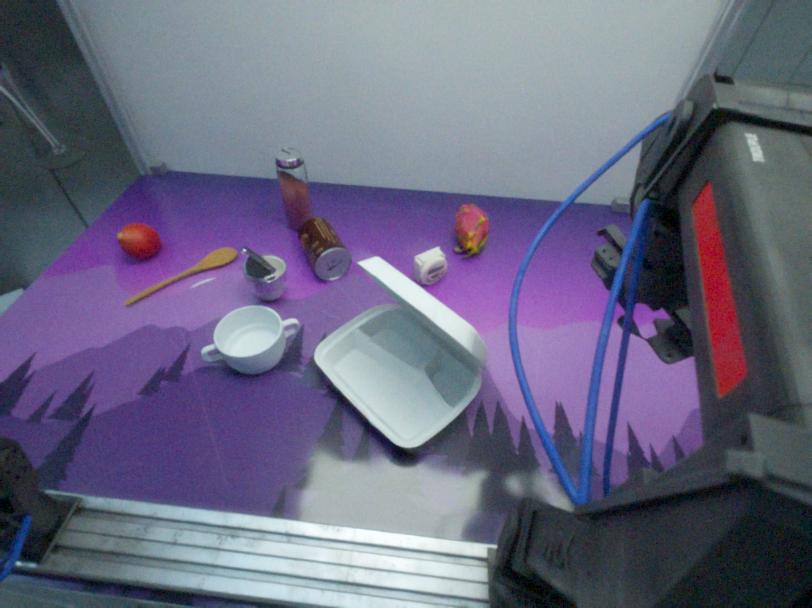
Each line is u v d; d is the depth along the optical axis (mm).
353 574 460
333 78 876
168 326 740
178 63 887
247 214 967
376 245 903
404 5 769
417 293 546
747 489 94
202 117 970
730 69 1500
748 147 194
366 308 780
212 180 1061
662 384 683
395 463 585
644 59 792
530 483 571
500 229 952
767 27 1399
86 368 677
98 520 491
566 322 768
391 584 455
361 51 833
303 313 768
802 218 159
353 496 554
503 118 900
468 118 908
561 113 880
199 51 865
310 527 491
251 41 840
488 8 759
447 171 1006
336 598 445
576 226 966
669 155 258
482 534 527
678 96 828
